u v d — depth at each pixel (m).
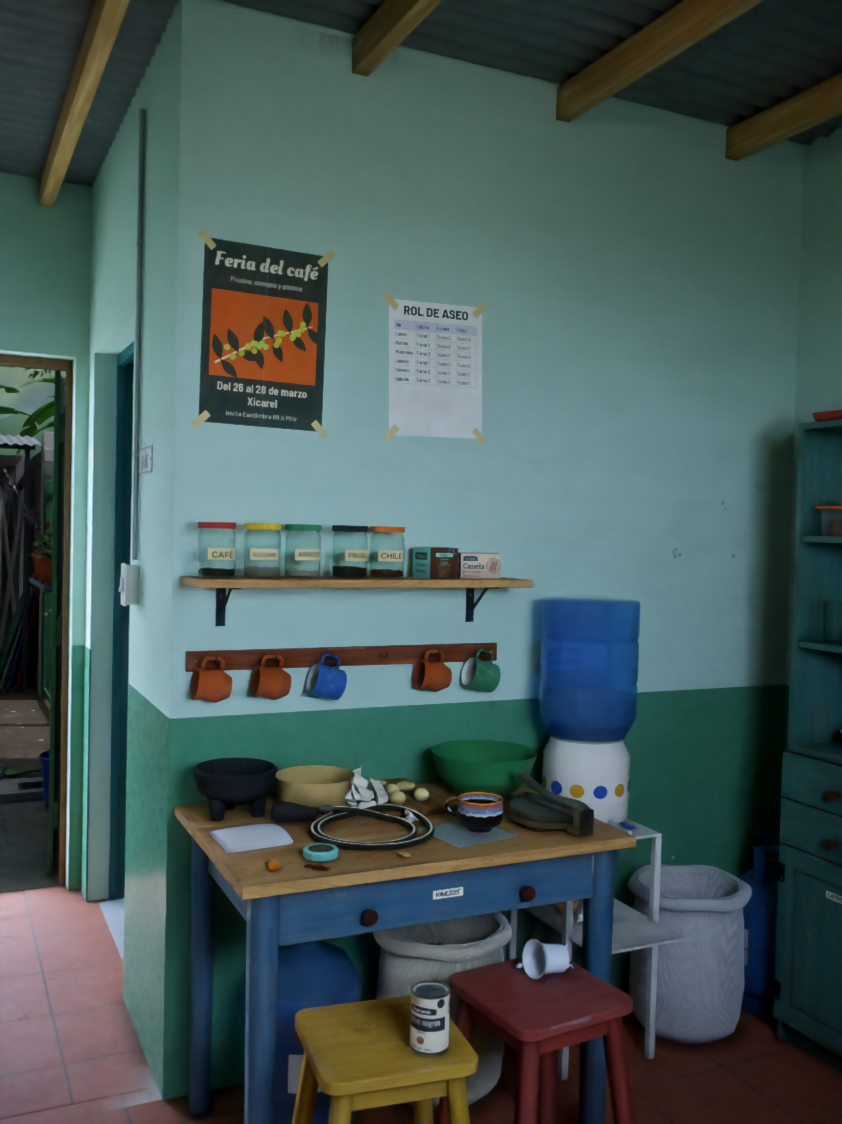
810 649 2.901
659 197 3.081
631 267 3.047
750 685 3.307
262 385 2.580
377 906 2.113
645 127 3.049
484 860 2.171
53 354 3.868
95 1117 2.460
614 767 2.747
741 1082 2.691
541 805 2.434
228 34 2.511
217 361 2.529
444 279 2.786
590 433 3.007
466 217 2.807
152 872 2.683
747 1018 3.051
